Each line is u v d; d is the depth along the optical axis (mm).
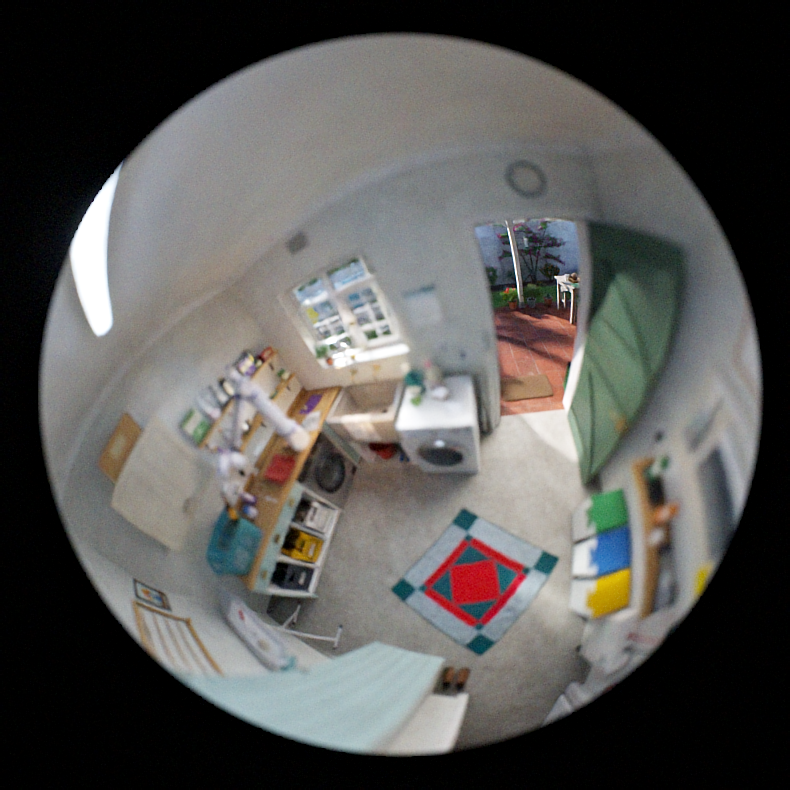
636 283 468
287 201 734
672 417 417
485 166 649
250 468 1684
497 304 4398
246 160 227
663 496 374
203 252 613
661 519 293
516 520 1445
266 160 289
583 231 769
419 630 964
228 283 1486
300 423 2076
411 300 1460
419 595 1233
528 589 947
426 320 1556
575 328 2840
